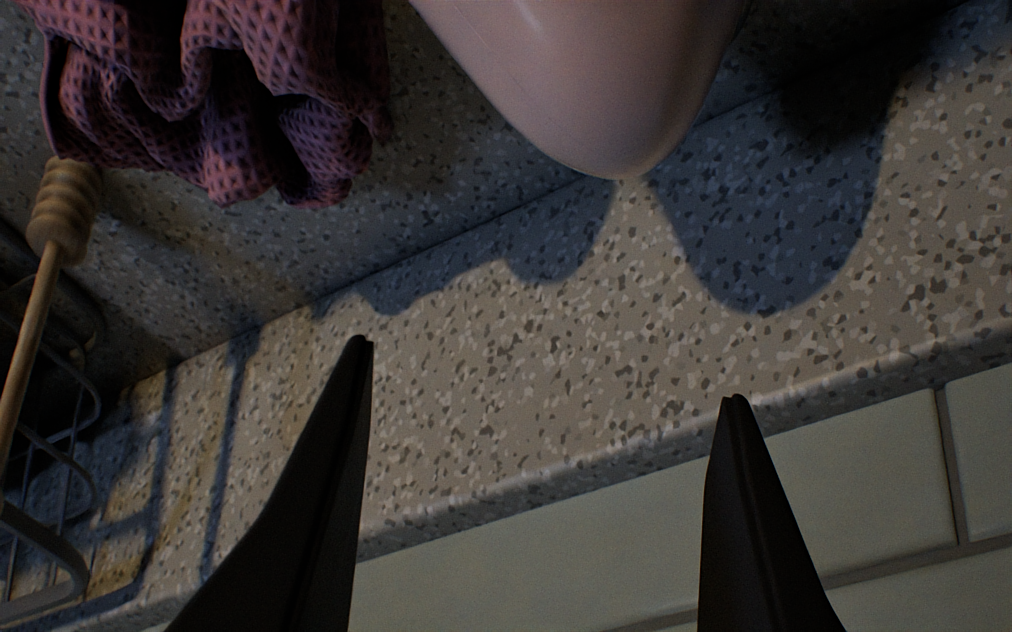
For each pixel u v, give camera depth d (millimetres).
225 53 344
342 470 117
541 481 344
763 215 335
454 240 410
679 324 336
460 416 371
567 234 378
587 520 342
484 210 403
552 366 357
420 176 393
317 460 117
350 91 315
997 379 288
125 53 309
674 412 324
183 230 421
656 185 365
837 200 322
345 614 132
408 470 374
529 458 347
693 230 348
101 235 426
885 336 296
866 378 297
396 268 422
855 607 285
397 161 388
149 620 434
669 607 315
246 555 107
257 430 429
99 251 433
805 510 303
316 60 292
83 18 307
